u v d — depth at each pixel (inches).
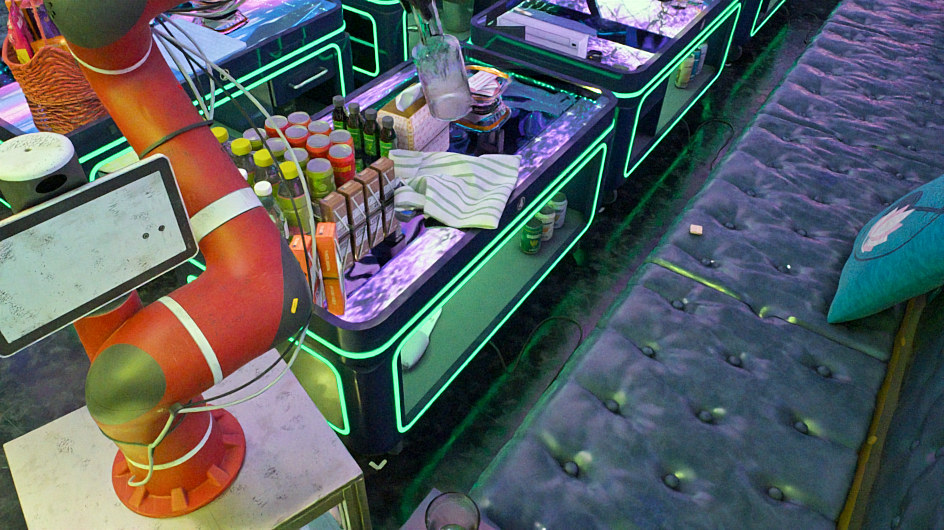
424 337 74.30
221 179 36.61
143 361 32.44
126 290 33.83
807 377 60.40
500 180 68.46
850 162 85.38
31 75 76.07
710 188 80.58
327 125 70.03
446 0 134.26
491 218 62.95
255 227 36.88
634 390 59.08
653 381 59.66
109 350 33.18
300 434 46.10
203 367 33.78
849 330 64.76
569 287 91.78
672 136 119.74
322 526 60.79
